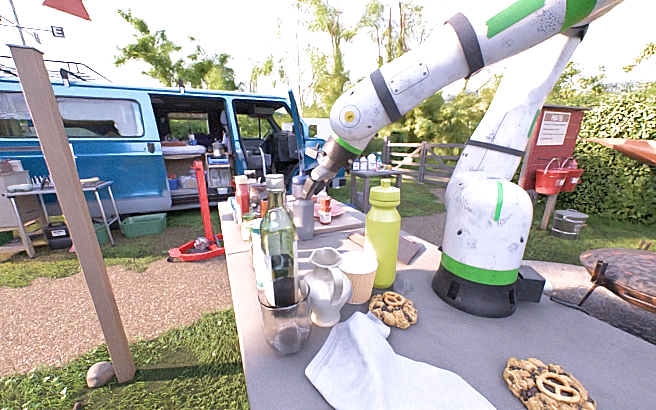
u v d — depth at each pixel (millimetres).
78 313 1722
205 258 2457
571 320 440
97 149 2972
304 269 625
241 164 3782
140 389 1186
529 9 333
